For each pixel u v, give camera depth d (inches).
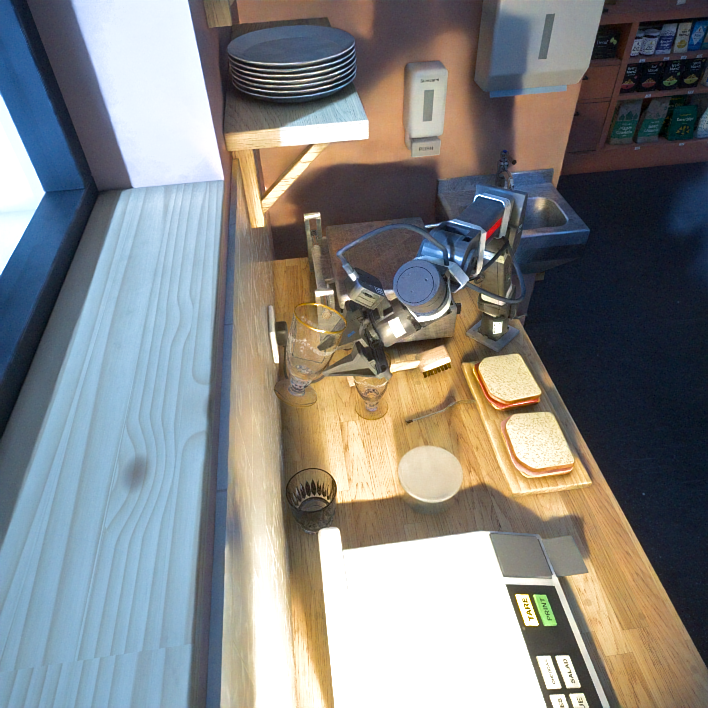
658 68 134.45
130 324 20.65
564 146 72.73
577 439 43.61
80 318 21.00
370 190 73.42
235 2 55.07
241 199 33.14
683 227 128.88
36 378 18.79
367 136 31.04
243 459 21.41
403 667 29.63
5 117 25.43
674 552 73.43
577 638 31.80
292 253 78.49
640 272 117.17
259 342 34.06
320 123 30.31
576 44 59.27
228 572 15.83
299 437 44.68
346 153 69.54
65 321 20.90
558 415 45.39
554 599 33.17
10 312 20.01
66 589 13.56
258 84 31.49
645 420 89.20
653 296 111.37
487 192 37.02
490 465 42.16
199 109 26.28
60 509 15.15
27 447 16.71
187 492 15.40
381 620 31.39
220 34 35.75
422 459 42.76
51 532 14.67
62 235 23.66
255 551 21.77
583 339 103.14
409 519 39.18
